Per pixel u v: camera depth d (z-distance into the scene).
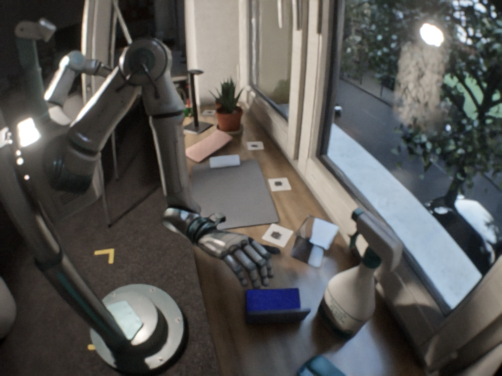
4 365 0.835
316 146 0.743
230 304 0.534
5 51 4.143
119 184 2.271
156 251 1.688
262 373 0.411
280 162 0.961
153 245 1.728
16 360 0.898
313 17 0.555
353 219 0.366
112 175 2.386
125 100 0.460
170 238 1.782
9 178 0.486
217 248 0.493
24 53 0.434
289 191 0.831
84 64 0.842
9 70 4.523
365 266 0.360
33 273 1.439
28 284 1.358
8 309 1.059
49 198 0.566
